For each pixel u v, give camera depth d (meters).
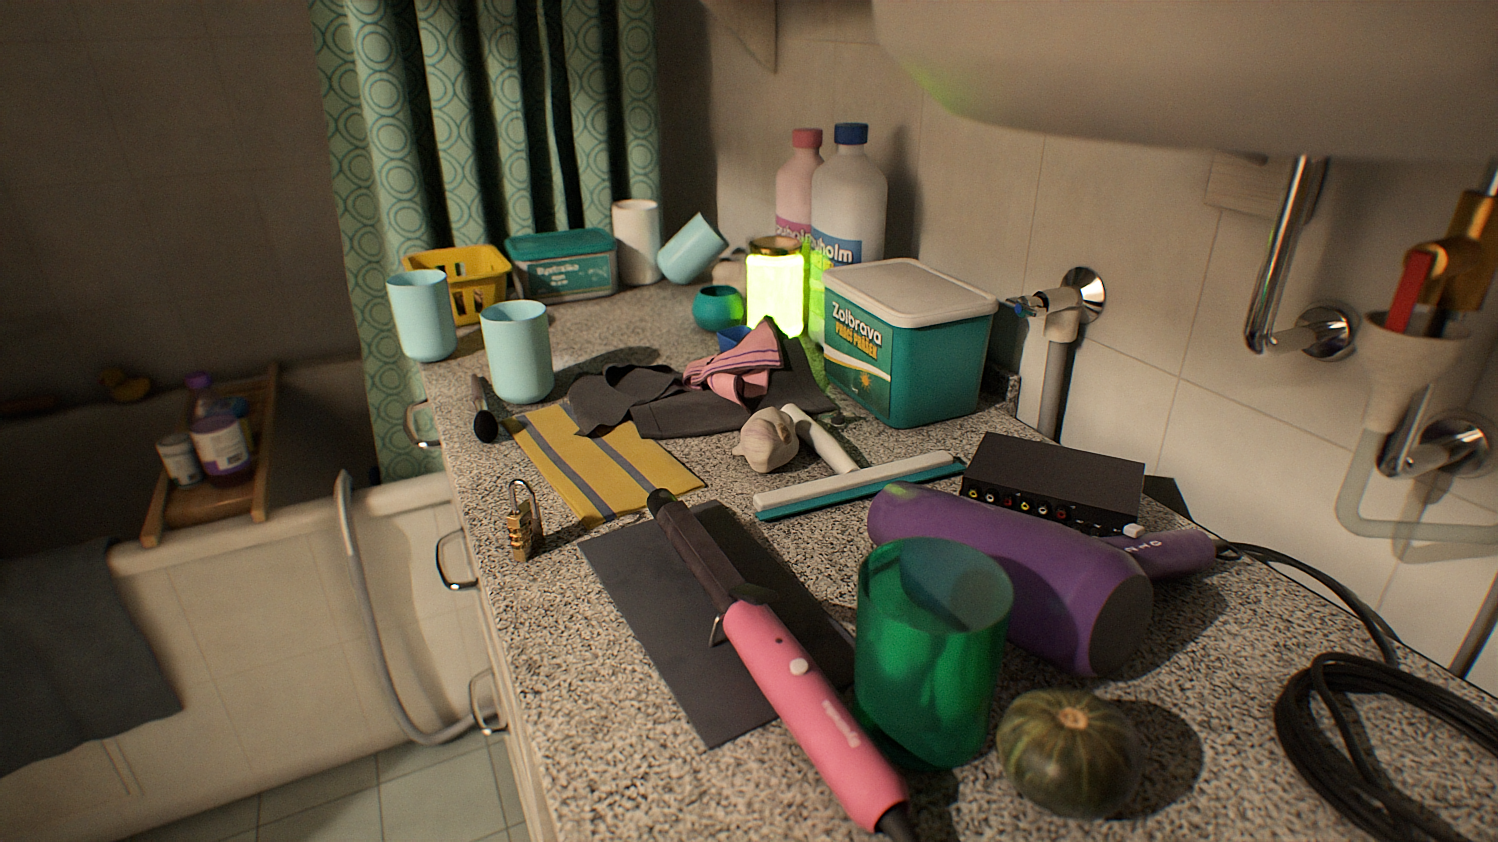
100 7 1.479
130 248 1.646
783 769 0.470
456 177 1.252
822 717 0.453
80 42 1.487
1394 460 0.484
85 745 1.324
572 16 1.230
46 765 1.310
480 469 0.779
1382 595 0.594
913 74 0.367
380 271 1.321
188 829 1.437
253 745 1.461
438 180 1.310
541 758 0.479
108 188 1.591
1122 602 0.484
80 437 1.683
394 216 1.229
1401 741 0.483
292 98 1.661
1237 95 0.250
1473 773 0.463
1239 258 0.638
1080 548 0.503
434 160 1.295
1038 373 0.865
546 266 1.170
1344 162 0.557
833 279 0.877
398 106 1.167
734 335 1.020
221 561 1.302
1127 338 0.751
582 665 0.546
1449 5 0.213
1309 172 0.493
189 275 1.709
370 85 1.141
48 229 1.577
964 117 0.360
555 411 0.880
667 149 1.724
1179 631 0.569
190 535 1.274
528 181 1.295
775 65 1.235
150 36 1.526
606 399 0.885
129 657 1.275
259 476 1.390
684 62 1.546
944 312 0.784
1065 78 0.276
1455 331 0.439
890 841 0.429
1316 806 0.445
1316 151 0.265
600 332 1.101
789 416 0.776
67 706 1.270
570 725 0.501
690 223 1.239
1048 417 0.831
